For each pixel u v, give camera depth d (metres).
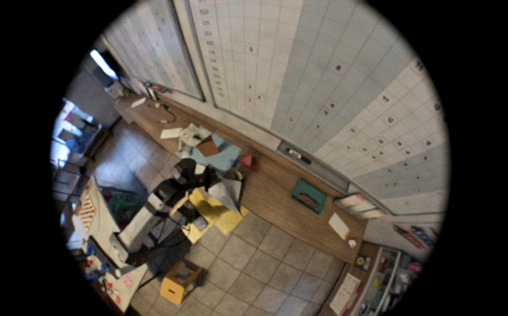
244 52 0.239
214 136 0.744
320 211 0.584
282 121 0.398
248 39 0.203
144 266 0.604
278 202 0.616
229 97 0.436
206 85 0.458
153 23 0.210
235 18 0.164
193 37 0.239
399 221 0.388
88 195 0.733
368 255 0.948
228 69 0.313
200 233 0.557
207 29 0.207
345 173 0.411
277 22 0.145
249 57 0.247
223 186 0.572
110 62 0.576
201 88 0.495
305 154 0.475
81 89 0.912
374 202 0.439
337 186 0.424
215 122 0.710
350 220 0.577
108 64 0.549
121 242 0.185
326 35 0.126
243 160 0.678
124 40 0.318
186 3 0.141
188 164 0.335
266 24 0.157
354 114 0.220
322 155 0.418
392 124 0.166
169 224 0.373
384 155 0.234
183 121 0.784
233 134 0.717
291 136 0.439
